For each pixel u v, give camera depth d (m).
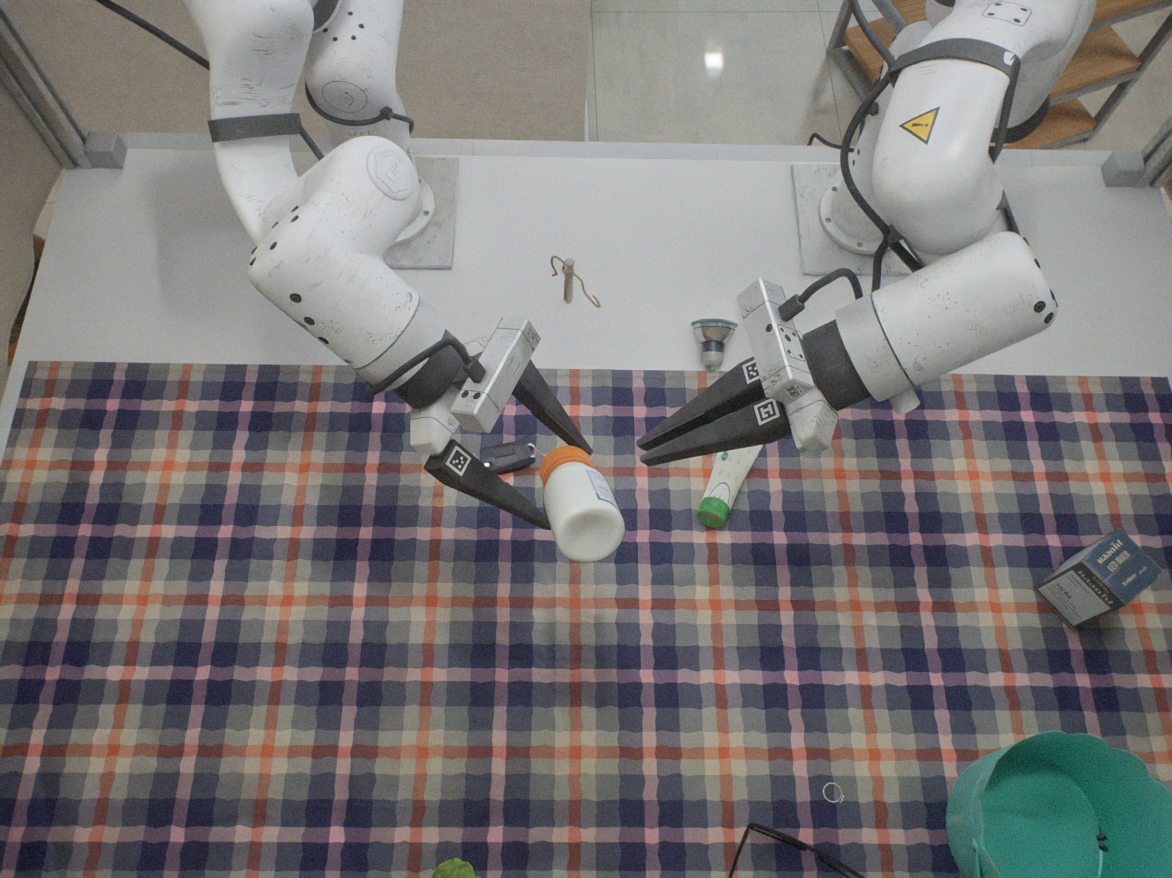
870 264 1.297
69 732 1.036
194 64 1.960
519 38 1.921
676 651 1.087
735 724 1.056
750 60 2.457
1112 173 1.354
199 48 1.923
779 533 1.148
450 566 1.121
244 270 1.280
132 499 1.145
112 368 1.215
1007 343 0.655
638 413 1.208
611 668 1.075
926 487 1.176
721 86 2.419
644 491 1.165
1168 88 2.452
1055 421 1.217
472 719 1.052
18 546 1.118
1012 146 2.281
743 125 2.370
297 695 1.057
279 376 1.216
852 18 2.525
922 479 1.181
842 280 1.297
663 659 1.083
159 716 1.045
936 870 1.002
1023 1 0.663
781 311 0.673
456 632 1.090
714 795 1.026
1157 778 1.045
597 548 0.767
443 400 0.733
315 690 1.060
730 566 1.129
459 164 1.360
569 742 1.044
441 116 2.115
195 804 1.010
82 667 1.064
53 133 1.281
